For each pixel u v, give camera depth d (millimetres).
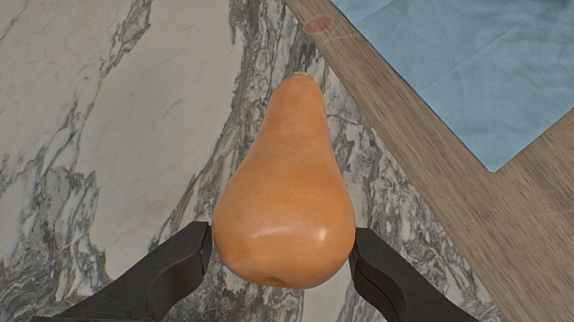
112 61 344
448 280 286
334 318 274
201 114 328
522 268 292
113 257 284
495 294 285
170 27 360
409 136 329
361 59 356
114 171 307
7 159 308
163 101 332
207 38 357
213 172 310
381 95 342
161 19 363
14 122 320
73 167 308
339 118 331
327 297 279
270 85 341
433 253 293
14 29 353
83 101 329
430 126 333
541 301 284
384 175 314
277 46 356
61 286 275
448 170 319
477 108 340
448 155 324
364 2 378
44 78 336
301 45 357
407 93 344
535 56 362
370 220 300
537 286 288
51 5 365
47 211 294
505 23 375
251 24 364
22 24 356
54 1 367
